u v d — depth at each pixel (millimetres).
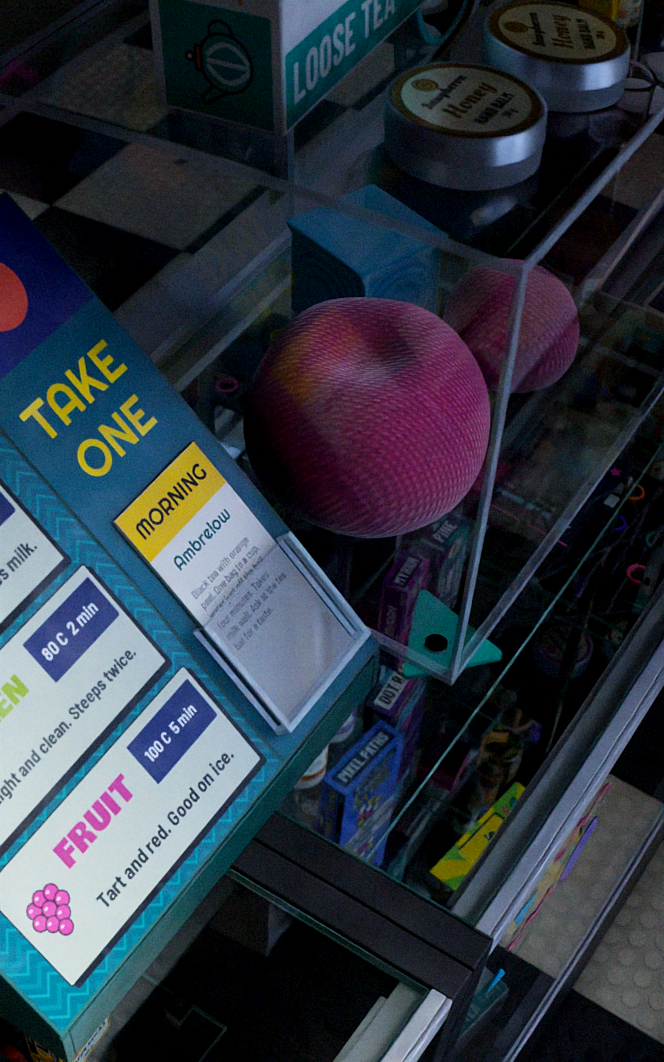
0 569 574
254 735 622
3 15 2927
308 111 523
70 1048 593
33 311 586
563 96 500
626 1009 1545
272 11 470
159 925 603
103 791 589
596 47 493
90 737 588
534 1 517
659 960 1569
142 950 602
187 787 607
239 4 476
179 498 609
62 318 591
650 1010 1540
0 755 571
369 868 630
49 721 580
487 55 513
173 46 511
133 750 596
